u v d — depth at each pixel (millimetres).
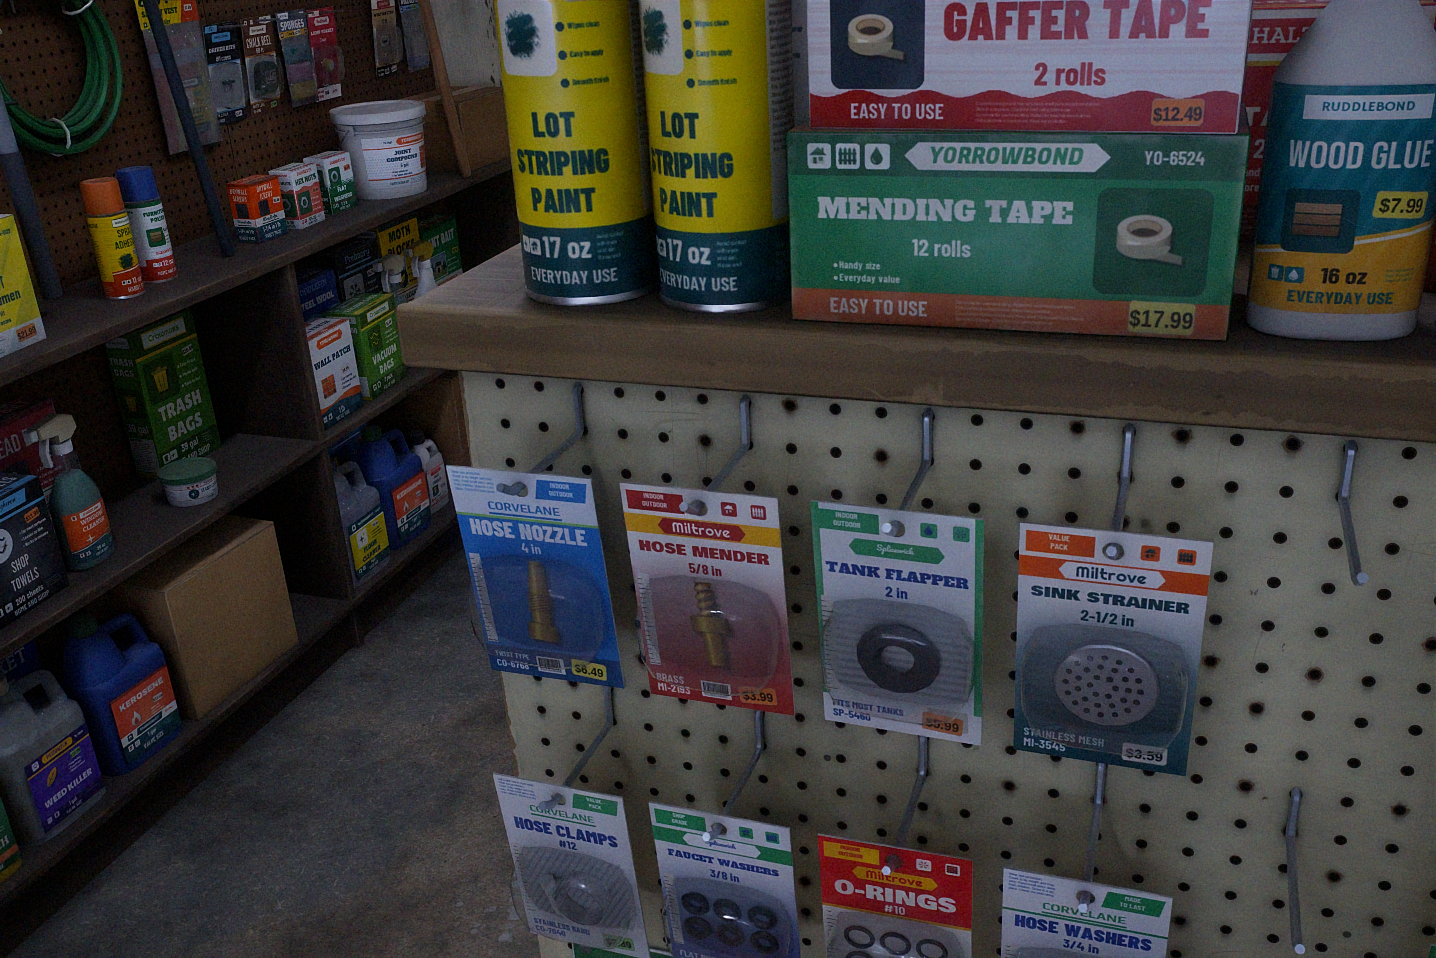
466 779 2483
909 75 613
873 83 620
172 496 2460
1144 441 662
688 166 664
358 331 2882
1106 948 704
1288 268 598
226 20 2745
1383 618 659
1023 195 614
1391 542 642
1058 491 688
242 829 2380
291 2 2932
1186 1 559
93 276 2474
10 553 2075
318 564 2882
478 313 714
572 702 858
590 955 945
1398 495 632
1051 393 625
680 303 700
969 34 596
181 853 2328
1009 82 598
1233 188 584
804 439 725
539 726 877
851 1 609
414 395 3295
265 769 2544
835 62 623
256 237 2640
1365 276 589
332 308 2920
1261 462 647
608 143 687
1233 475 655
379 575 2999
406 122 2950
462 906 2169
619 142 690
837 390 660
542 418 776
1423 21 556
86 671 2269
